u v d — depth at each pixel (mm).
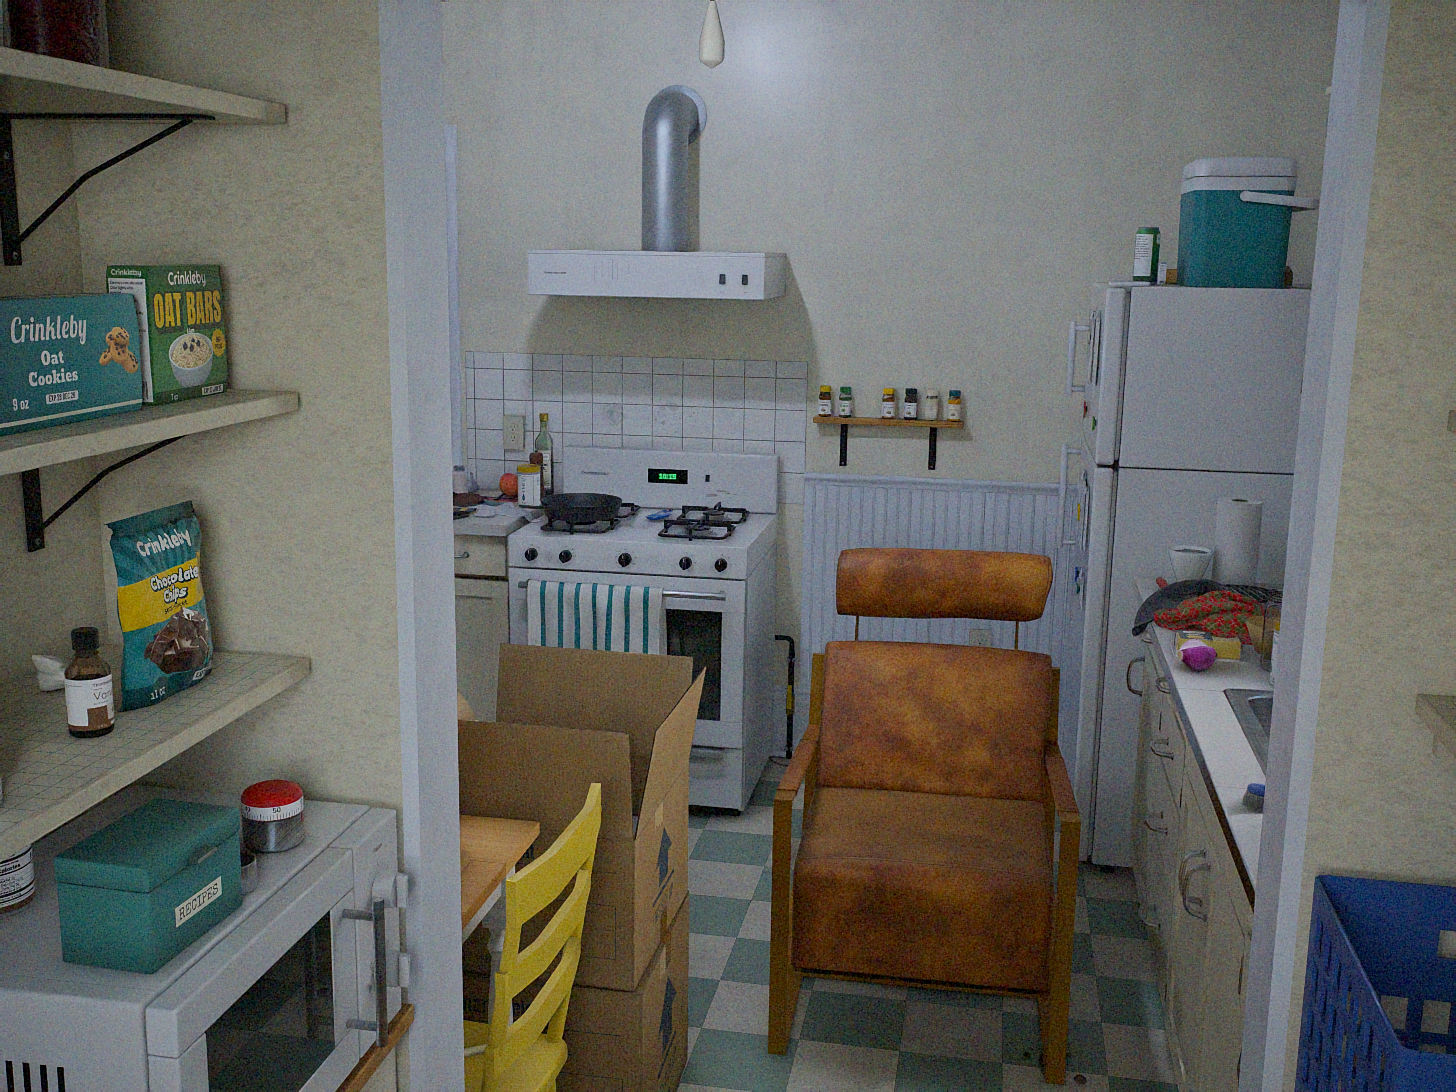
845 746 3672
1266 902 1569
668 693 3097
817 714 3884
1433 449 1395
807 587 5066
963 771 3609
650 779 2684
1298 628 1477
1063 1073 3168
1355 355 1392
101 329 1318
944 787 3608
